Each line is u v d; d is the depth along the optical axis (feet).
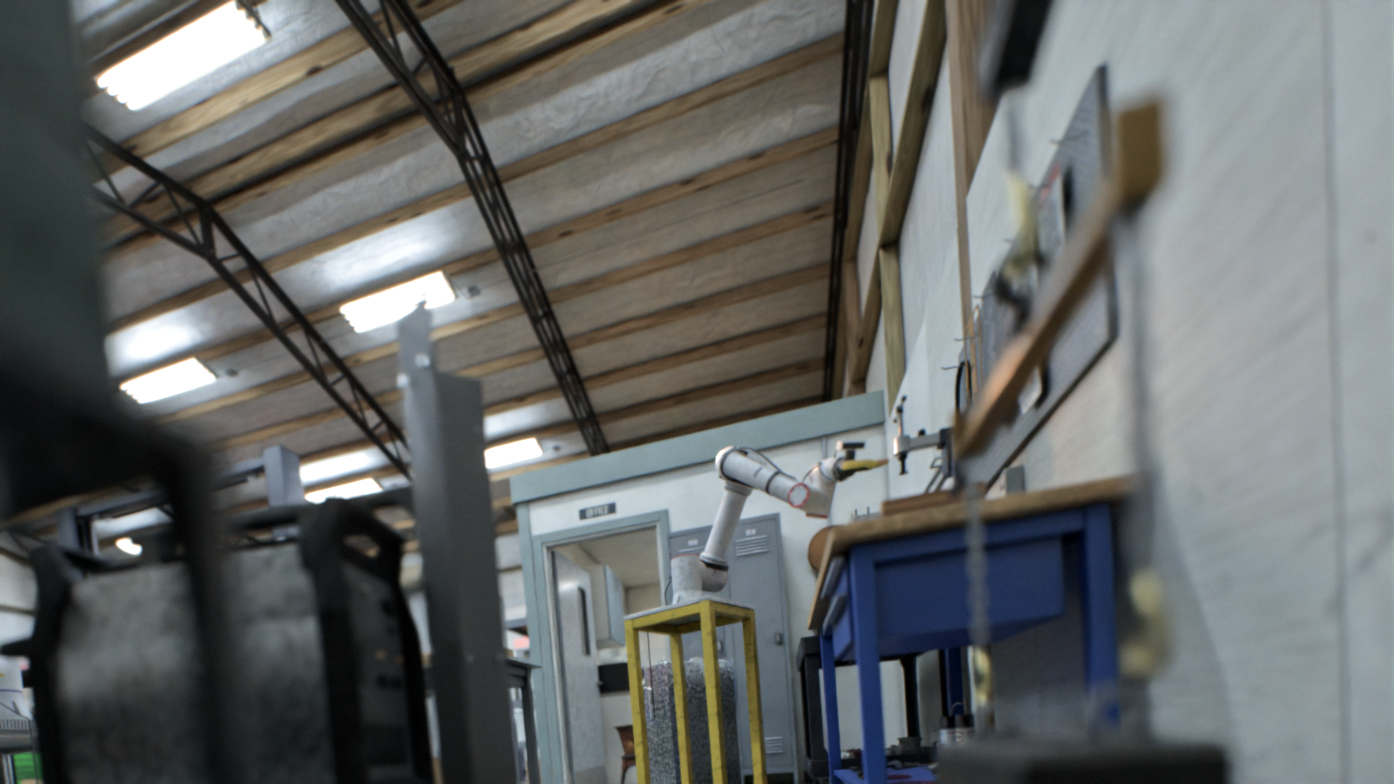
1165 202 4.346
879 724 5.491
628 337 24.234
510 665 10.961
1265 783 3.819
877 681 5.471
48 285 1.099
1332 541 3.250
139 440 1.159
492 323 23.058
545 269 21.587
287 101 16.454
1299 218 3.309
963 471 3.306
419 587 37.111
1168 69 4.222
